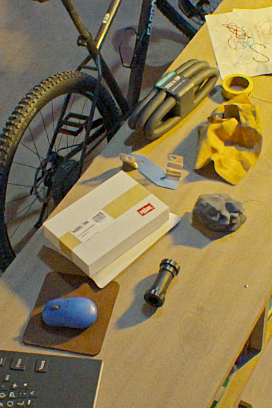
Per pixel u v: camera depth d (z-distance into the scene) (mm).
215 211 1861
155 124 2041
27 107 2640
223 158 2004
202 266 1827
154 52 3940
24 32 4093
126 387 1642
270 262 1824
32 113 2652
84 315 1715
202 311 1750
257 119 2041
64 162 2858
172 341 1706
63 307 1726
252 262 1827
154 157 2053
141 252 1848
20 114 2626
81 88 2870
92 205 1879
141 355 1688
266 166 2014
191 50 2318
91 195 1899
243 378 1856
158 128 2070
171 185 1986
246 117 2042
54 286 1807
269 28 2361
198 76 2122
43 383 1637
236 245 1860
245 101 2095
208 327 1723
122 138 2103
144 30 3103
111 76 3010
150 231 1864
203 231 1891
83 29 2813
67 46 4003
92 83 2902
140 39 3082
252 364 1878
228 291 1780
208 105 2167
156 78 3816
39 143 3576
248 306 1752
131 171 2026
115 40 4015
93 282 1809
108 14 2935
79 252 1793
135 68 3141
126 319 1747
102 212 1863
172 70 2266
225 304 1758
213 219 1862
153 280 1809
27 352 1686
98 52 2907
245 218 1899
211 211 1865
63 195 2863
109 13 2936
